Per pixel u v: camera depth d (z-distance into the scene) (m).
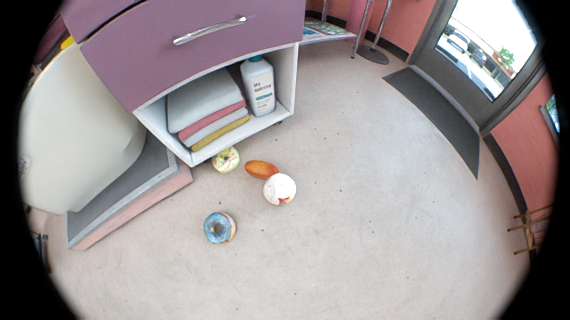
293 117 0.576
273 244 0.356
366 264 0.320
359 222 0.385
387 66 0.893
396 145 0.526
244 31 0.192
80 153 0.146
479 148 0.544
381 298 0.256
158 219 0.356
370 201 0.417
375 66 0.863
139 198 0.299
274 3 0.173
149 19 0.094
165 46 0.137
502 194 0.354
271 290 0.288
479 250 0.244
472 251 0.256
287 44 0.272
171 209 0.380
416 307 0.209
